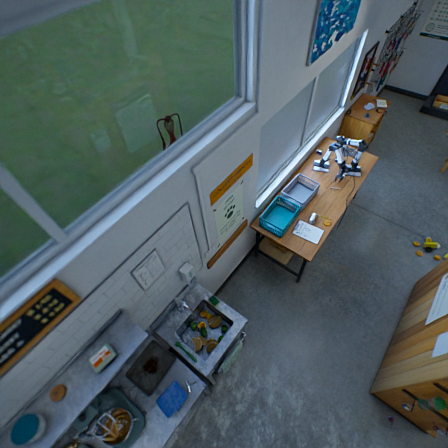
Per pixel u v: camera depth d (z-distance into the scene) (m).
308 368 3.150
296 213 3.273
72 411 1.674
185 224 2.152
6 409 1.568
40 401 1.713
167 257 2.177
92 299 1.695
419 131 5.380
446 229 4.101
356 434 2.795
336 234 4.143
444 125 5.444
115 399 2.240
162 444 2.105
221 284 3.658
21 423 1.573
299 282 3.744
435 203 4.381
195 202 2.130
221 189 2.356
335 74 6.713
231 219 2.855
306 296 3.630
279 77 2.224
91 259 1.536
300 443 2.775
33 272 1.338
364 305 3.524
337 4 2.336
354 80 4.025
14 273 1.296
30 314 1.362
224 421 2.906
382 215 4.298
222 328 2.707
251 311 3.554
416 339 2.621
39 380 1.669
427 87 5.763
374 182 4.690
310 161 3.905
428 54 5.410
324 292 3.648
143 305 2.241
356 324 3.397
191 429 2.881
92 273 1.597
